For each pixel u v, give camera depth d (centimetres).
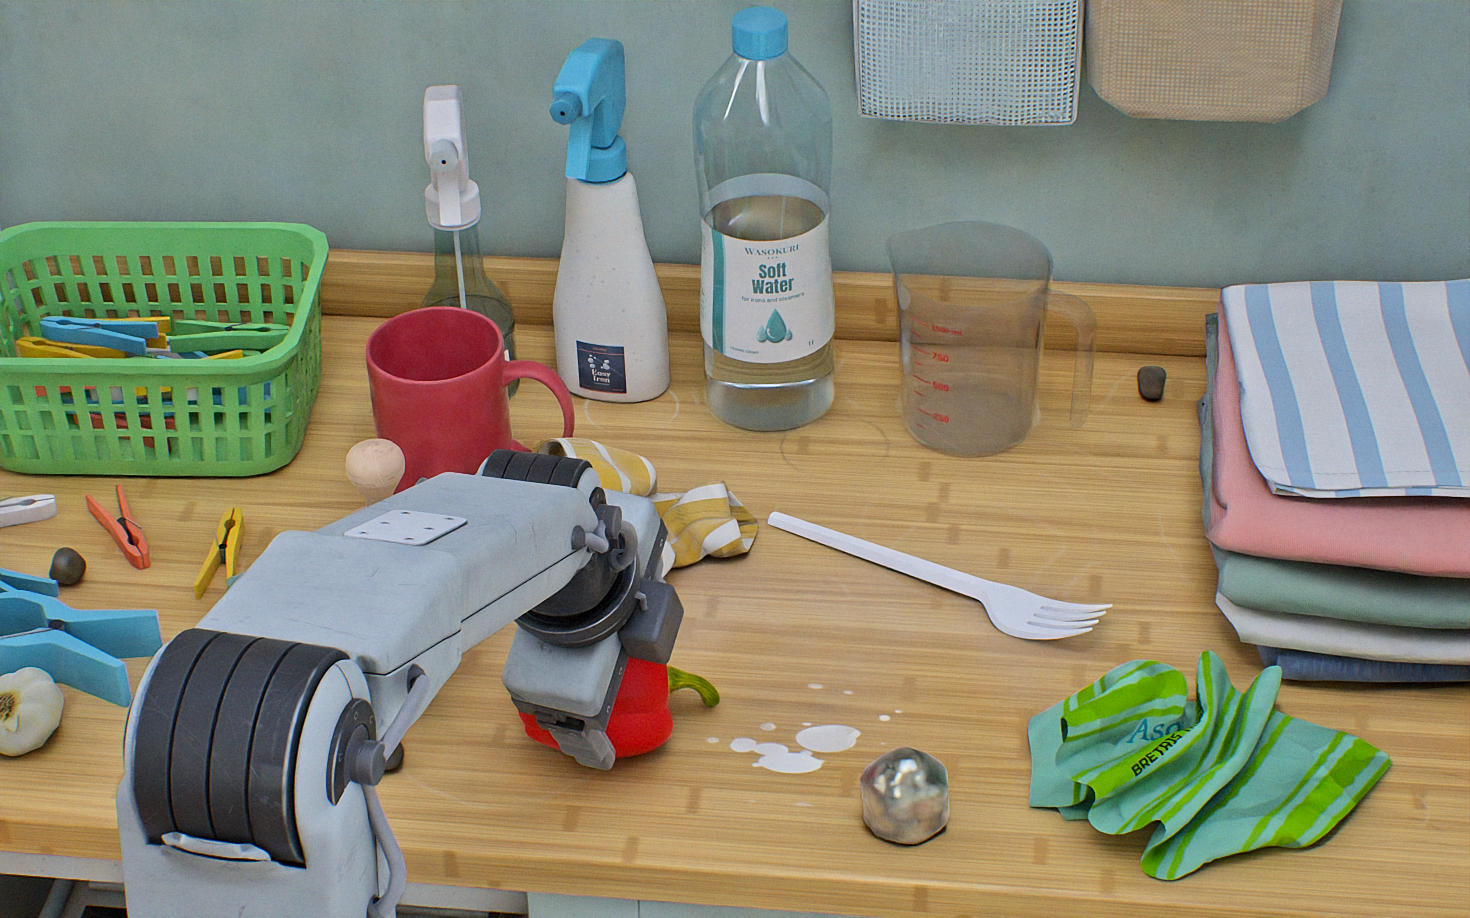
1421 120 173.8
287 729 97.6
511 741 157.2
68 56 184.1
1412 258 179.6
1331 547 153.0
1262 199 178.6
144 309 186.3
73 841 154.1
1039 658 161.2
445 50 180.1
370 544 110.7
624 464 169.1
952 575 165.3
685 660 162.1
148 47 182.9
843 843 150.0
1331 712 156.8
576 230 176.1
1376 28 170.5
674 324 188.1
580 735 145.4
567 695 140.8
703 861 149.3
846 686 159.9
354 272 189.0
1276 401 161.9
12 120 187.6
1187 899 145.9
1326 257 180.4
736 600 166.2
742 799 152.9
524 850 150.4
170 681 99.0
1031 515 171.6
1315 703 157.4
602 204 174.3
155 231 183.2
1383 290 169.6
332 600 106.5
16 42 184.0
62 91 185.8
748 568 168.5
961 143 179.1
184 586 169.0
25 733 155.5
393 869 102.9
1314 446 158.3
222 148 186.8
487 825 152.0
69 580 168.6
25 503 174.7
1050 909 147.3
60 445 176.0
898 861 148.8
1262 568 154.7
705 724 157.8
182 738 98.2
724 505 170.5
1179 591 165.5
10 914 191.3
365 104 183.3
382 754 100.8
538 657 141.6
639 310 178.1
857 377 183.6
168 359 171.1
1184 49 166.3
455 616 110.7
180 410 173.5
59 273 185.5
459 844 150.9
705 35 177.0
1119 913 146.8
